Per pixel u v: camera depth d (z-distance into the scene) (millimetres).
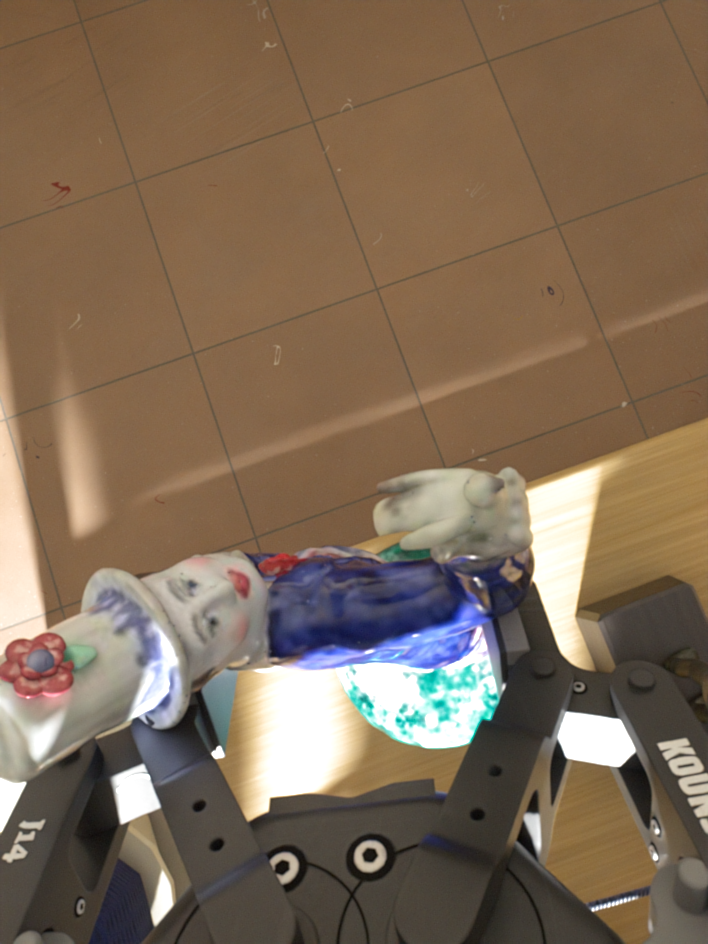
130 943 300
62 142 1336
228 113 1338
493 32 1353
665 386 1252
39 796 147
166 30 1364
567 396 1252
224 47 1357
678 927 117
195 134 1333
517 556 144
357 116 1333
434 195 1309
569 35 1349
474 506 119
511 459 1238
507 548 128
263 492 1237
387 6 1364
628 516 446
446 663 211
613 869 417
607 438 1241
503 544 127
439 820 125
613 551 443
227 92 1344
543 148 1318
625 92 1331
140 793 160
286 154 1325
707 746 135
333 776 427
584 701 154
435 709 315
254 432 1252
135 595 149
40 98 1349
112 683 140
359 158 1321
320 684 435
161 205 1315
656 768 133
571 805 423
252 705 434
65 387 1269
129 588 149
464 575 141
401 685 316
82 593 1218
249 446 1249
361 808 136
